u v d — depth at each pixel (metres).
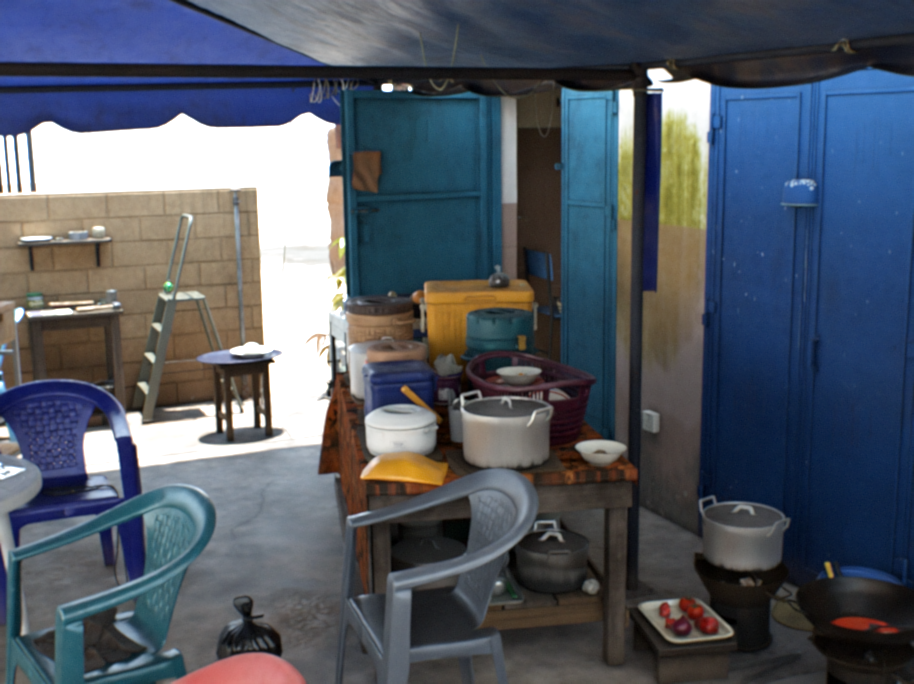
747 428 4.674
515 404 3.780
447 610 3.323
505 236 6.857
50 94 5.829
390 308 4.894
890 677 3.437
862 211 3.982
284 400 7.744
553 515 4.289
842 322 4.120
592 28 3.478
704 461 4.967
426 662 3.892
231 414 6.702
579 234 5.769
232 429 6.720
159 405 7.602
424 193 6.464
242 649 3.476
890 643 3.317
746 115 4.503
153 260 7.429
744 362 4.653
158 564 3.232
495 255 6.805
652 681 3.738
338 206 14.023
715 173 4.716
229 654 3.490
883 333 3.944
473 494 3.446
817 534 4.344
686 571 4.662
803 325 4.301
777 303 4.435
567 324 5.958
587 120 5.600
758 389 4.587
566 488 3.677
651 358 5.280
